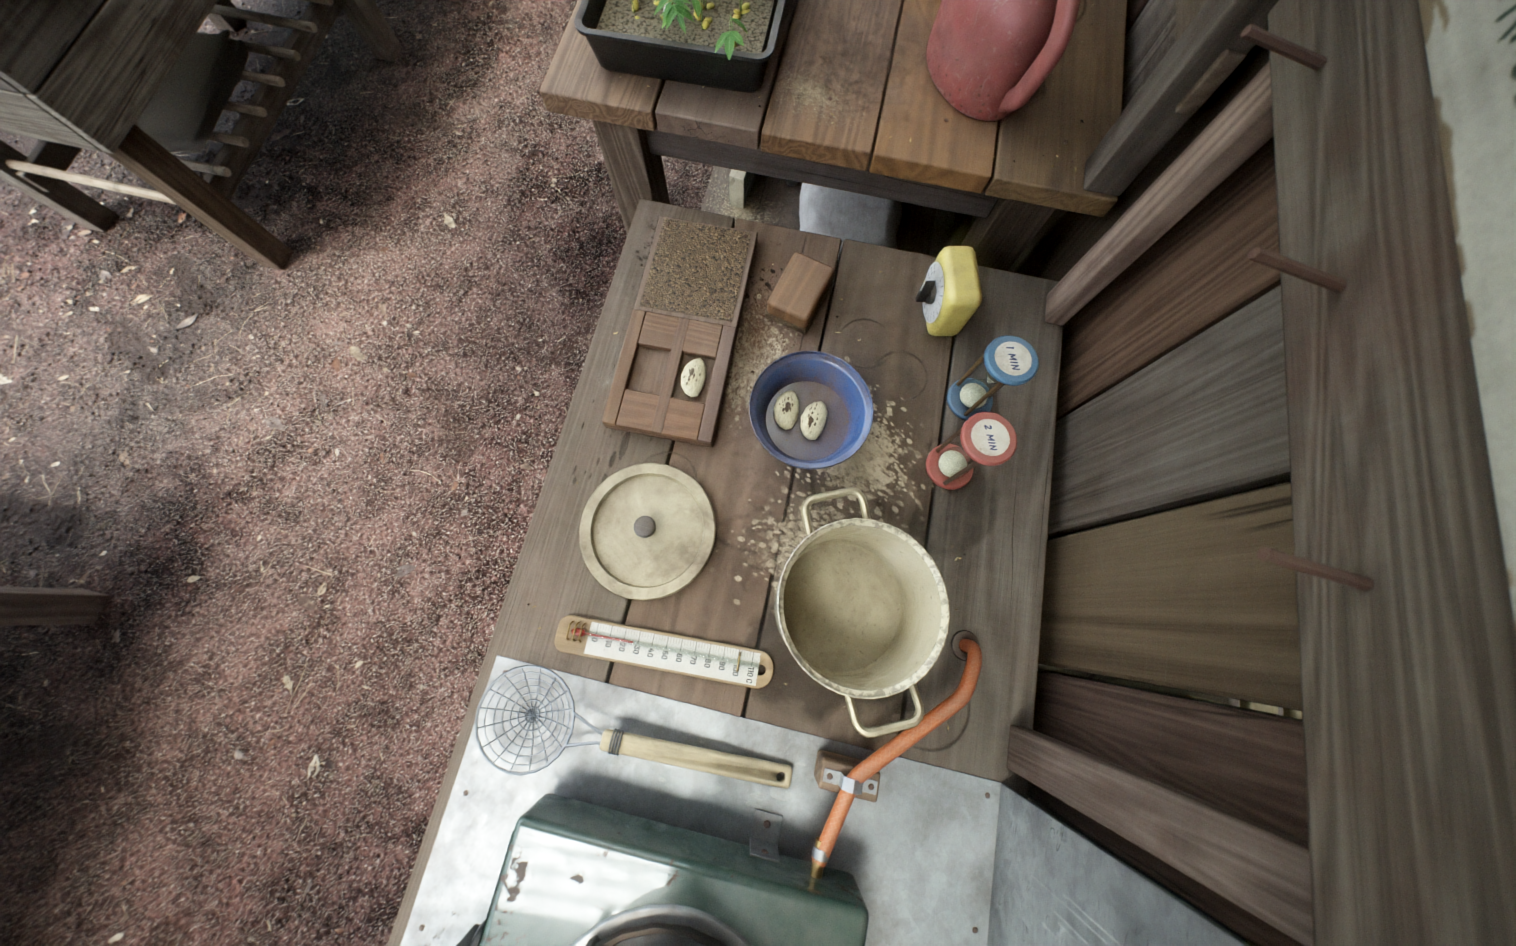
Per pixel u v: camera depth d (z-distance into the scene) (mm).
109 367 1461
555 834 467
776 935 447
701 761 538
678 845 487
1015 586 610
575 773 555
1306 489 291
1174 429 490
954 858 536
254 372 1459
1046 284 716
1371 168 294
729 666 576
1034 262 894
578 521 628
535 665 563
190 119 1349
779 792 551
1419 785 218
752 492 638
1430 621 226
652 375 665
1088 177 627
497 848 537
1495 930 190
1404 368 256
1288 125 356
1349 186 304
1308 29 357
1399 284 267
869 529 516
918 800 550
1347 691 251
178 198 1283
